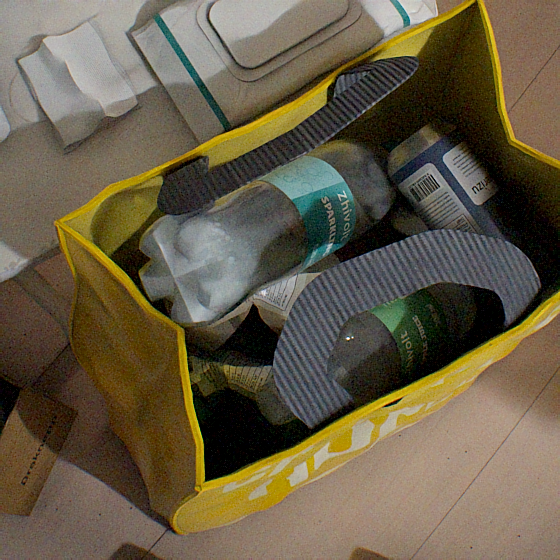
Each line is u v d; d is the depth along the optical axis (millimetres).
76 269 642
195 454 550
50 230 728
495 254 575
